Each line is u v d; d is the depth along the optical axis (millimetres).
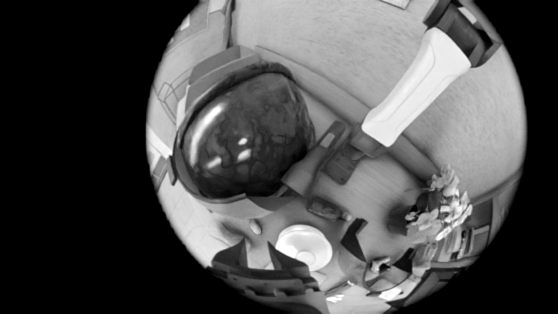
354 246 136
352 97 336
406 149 330
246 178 80
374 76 278
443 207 194
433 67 77
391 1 104
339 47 271
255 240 114
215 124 57
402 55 199
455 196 149
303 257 90
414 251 134
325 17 214
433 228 116
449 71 67
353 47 252
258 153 87
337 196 248
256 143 85
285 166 125
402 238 201
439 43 54
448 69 67
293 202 207
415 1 72
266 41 382
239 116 73
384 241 192
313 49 314
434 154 290
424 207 161
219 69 177
